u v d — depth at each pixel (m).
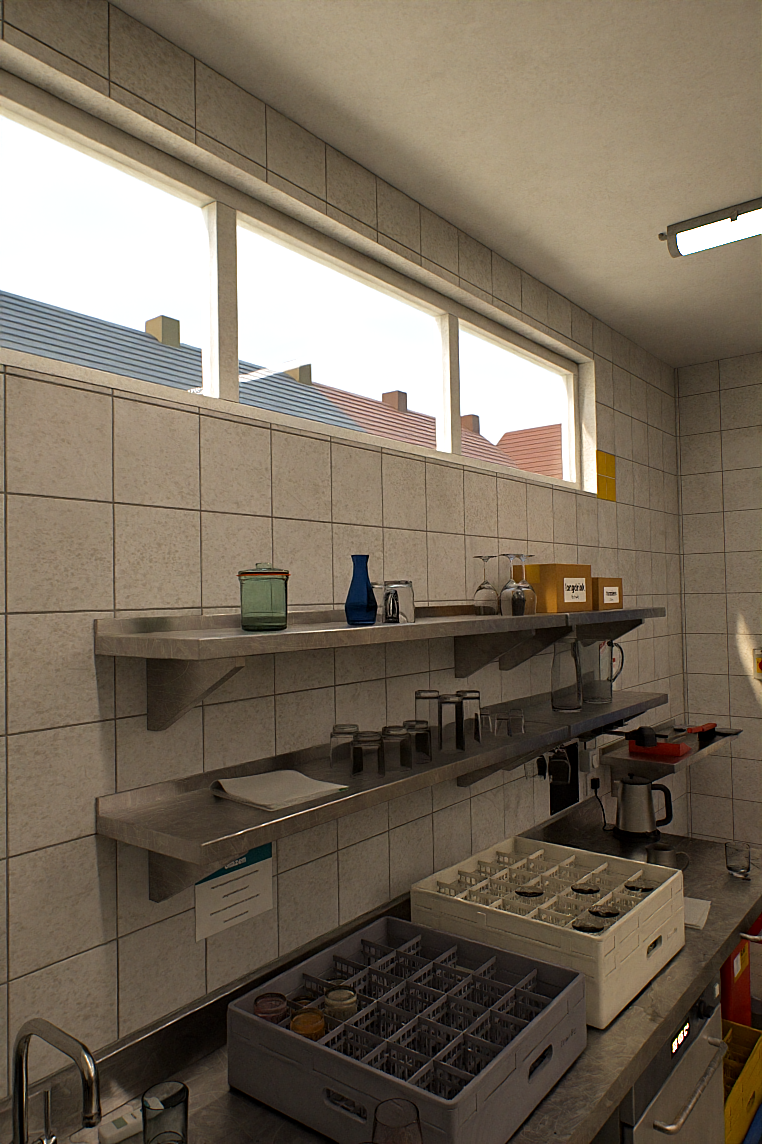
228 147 1.703
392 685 2.089
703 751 3.201
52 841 1.339
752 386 3.761
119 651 1.360
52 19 1.388
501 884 1.981
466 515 2.404
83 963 1.375
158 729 1.469
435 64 1.673
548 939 1.677
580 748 2.983
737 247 2.596
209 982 1.587
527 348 2.901
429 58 1.654
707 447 3.888
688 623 3.937
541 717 2.394
